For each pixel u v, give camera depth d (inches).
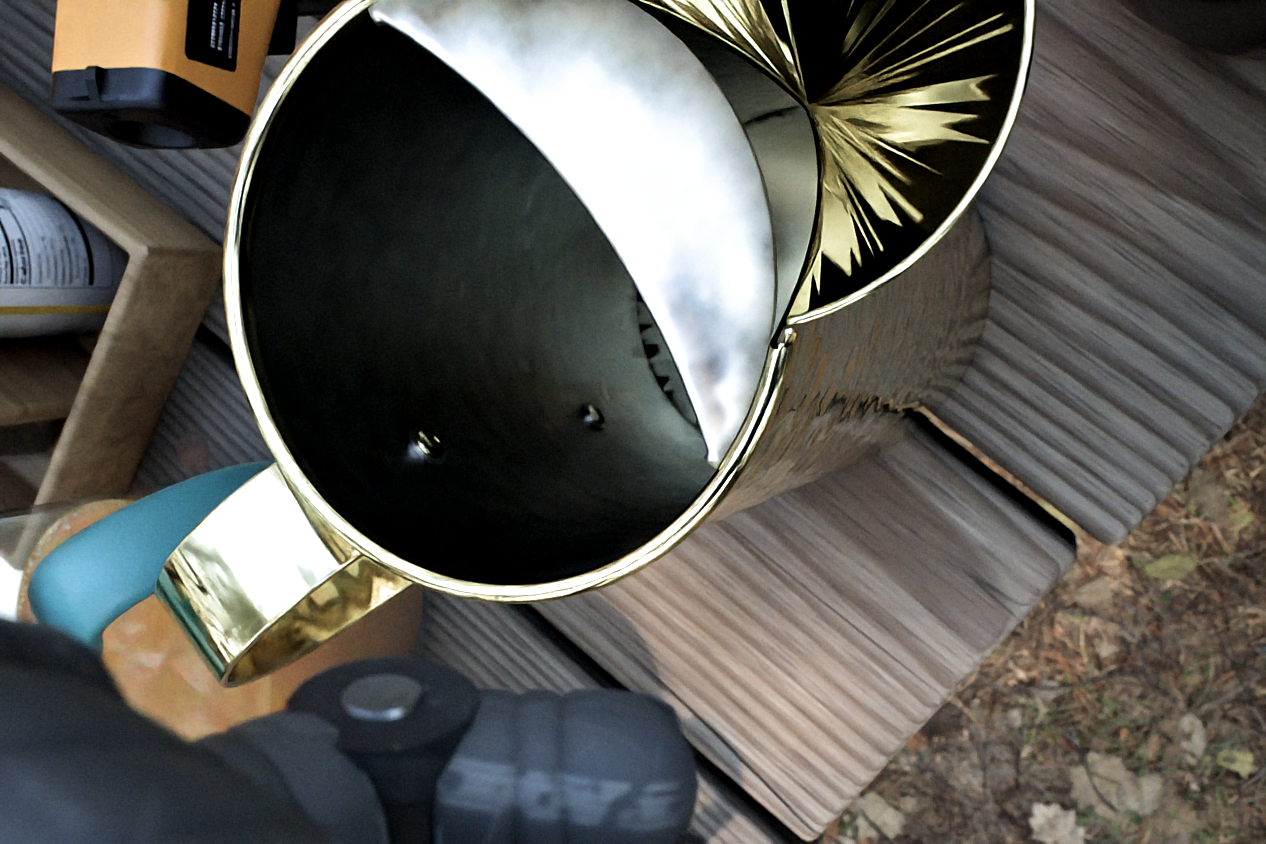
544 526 9.40
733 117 6.20
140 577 11.40
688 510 6.74
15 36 19.42
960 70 6.46
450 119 9.15
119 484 20.12
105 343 17.61
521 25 6.53
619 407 14.31
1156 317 13.97
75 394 18.47
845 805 16.83
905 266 6.26
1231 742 41.62
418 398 9.73
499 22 6.57
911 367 10.78
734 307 6.41
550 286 13.04
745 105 14.06
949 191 6.29
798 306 6.54
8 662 2.10
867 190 6.94
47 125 19.02
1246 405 13.85
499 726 3.37
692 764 3.47
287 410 7.93
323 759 3.18
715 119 6.24
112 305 17.39
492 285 11.50
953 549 15.43
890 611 15.92
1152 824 43.21
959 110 6.43
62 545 11.41
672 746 3.41
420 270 10.00
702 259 6.42
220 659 9.24
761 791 17.20
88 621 11.35
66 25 11.52
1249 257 13.49
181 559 9.04
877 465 15.58
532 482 10.45
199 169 18.61
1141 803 43.22
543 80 6.55
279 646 10.98
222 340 19.22
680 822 3.40
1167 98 13.46
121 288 17.26
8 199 17.03
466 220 10.57
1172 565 41.16
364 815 3.18
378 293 9.36
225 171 18.44
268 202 7.67
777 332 6.50
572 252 13.50
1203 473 40.13
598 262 14.49
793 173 15.15
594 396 13.73
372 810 3.20
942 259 11.23
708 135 6.27
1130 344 14.14
